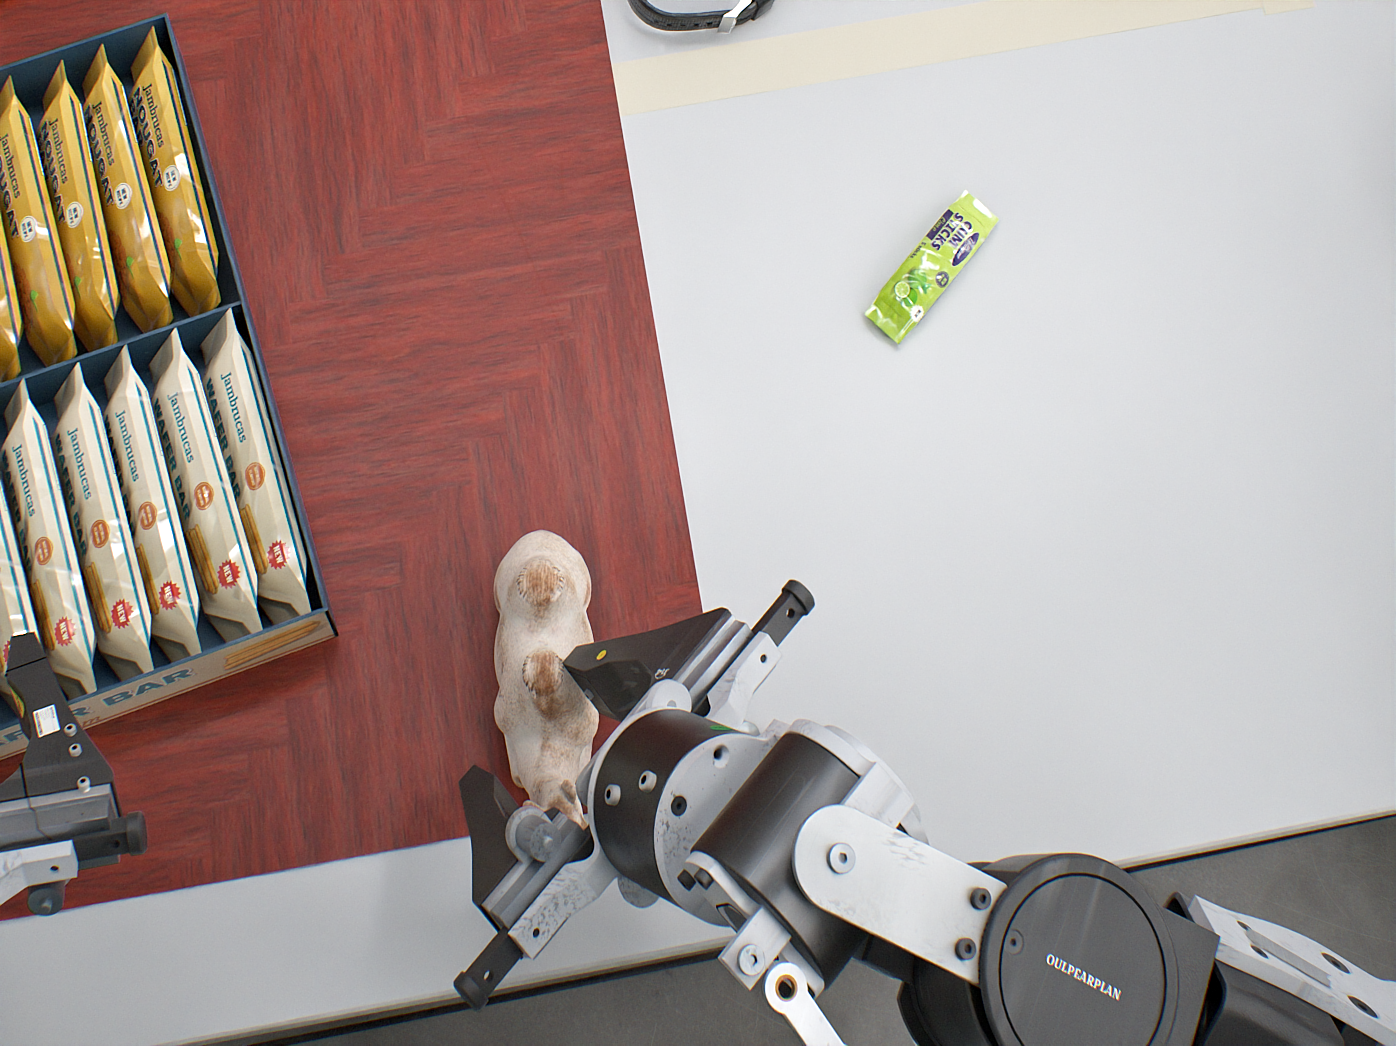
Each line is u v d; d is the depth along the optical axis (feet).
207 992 2.740
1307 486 3.006
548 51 3.251
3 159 3.056
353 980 2.748
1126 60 3.259
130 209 3.013
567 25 3.268
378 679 2.890
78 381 2.940
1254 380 3.066
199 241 2.995
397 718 2.870
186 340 3.014
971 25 3.278
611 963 2.764
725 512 2.986
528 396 3.043
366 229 3.138
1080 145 3.204
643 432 3.025
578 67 3.241
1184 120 3.221
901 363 3.071
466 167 3.177
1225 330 3.094
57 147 3.057
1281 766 2.859
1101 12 3.289
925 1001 2.158
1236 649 2.918
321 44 3.253
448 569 2.948
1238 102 3.233
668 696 2.385
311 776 2.840
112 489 2.869
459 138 3.195
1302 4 3.296
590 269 3.117
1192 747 2.868
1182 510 2.992
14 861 2.260
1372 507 2.995
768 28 3.274
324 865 2.802
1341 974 2.155
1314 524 2.986
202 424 2.901
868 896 1.985
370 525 2.970
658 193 3.169
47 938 2.764
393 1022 5.285
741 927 2.010
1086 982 1.998
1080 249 3.140
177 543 2.838
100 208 3.027
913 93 3.235
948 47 3.264
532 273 3.114
